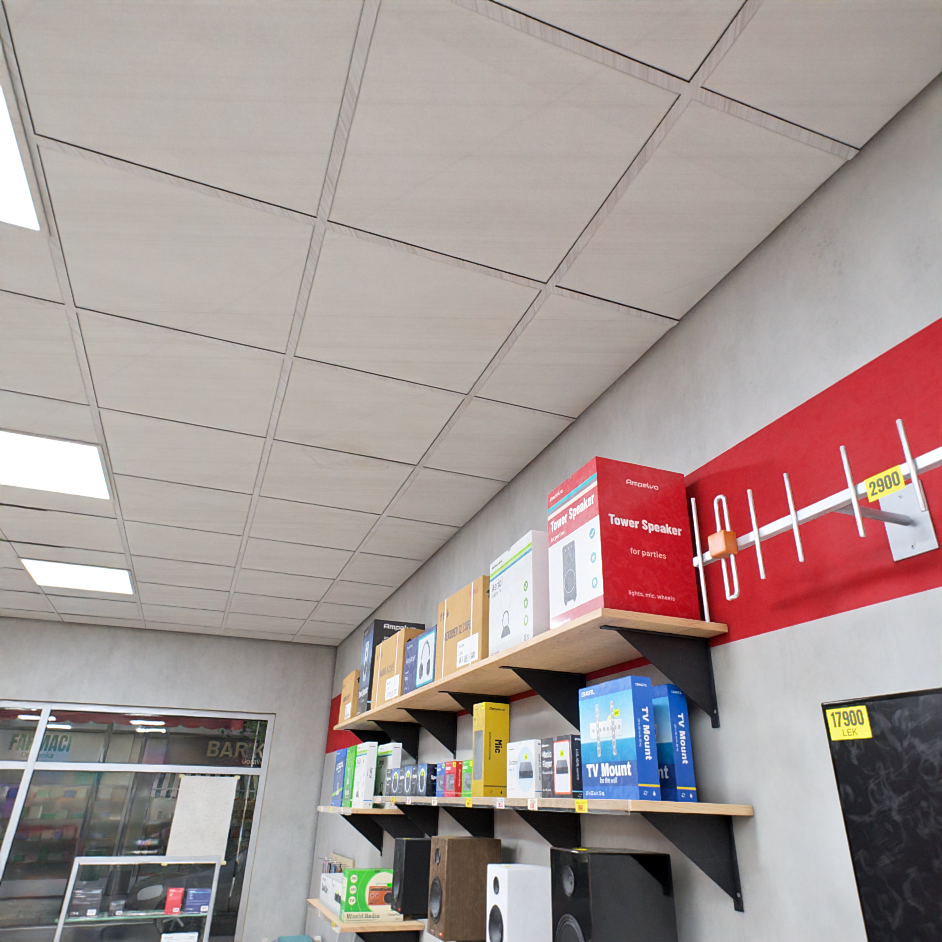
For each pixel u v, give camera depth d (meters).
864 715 1.089
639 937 1.424
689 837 1.415
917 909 0.972
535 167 1.502
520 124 1.409
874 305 1.340
